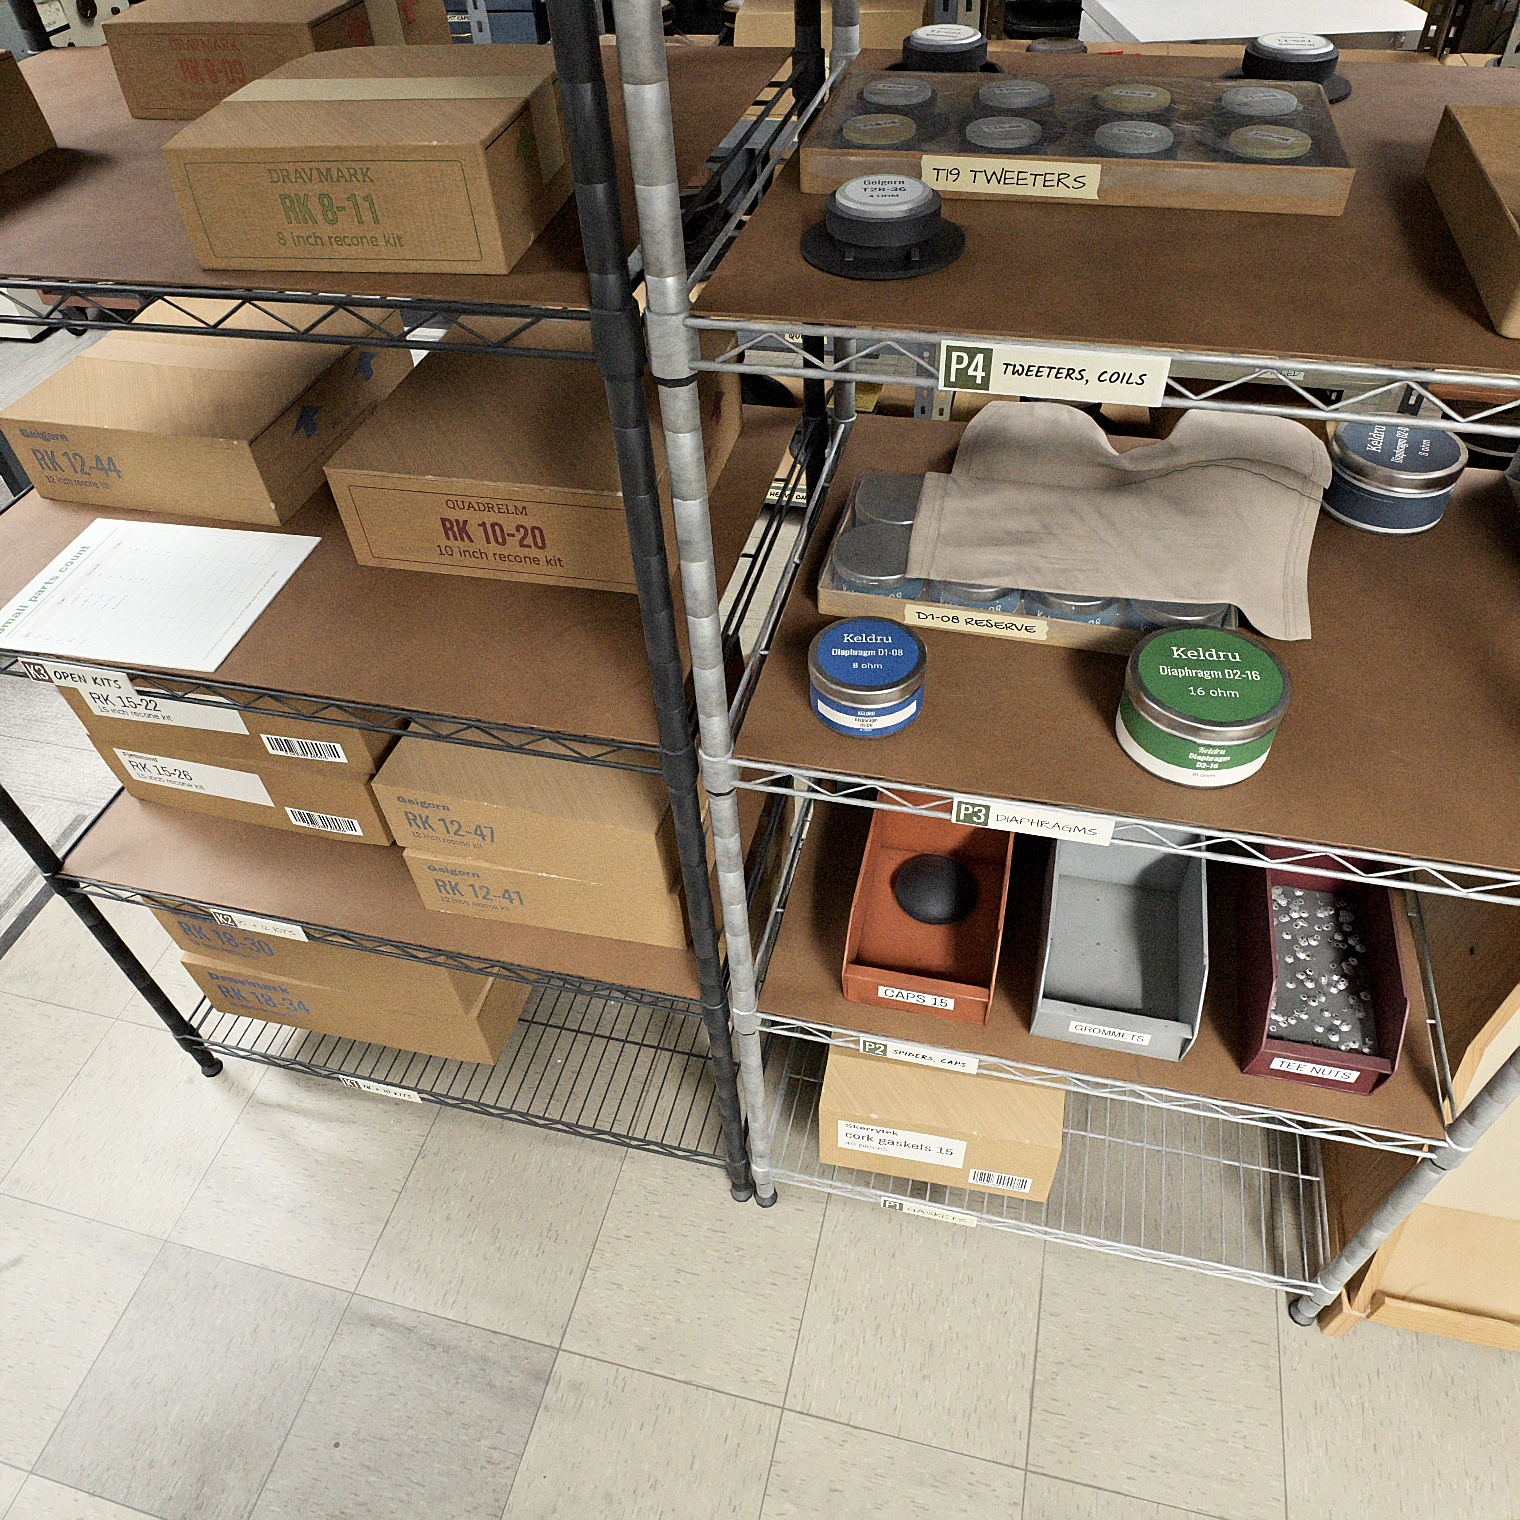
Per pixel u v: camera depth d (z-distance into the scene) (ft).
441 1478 4.518
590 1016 5.999
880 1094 4.625
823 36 6.538
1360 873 2.812
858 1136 4.705
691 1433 4.595
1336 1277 4.403
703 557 2.609
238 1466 4.574
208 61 3.121
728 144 7.034
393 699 3.309
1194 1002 3.675
